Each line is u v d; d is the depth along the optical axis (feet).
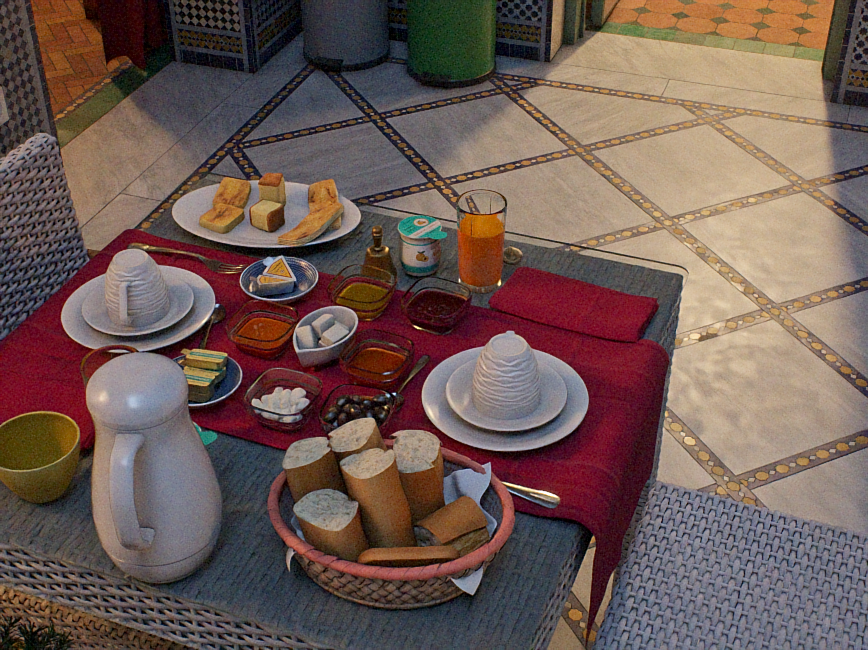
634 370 5.189
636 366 5.211
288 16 13.928
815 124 12.415
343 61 13.370
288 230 6.098
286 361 5.287
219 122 12.487
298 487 4.203
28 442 4.688
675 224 10.880
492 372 4.814
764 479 8.260
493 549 4.088
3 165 5.743
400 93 13.012
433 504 4.301
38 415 4.662
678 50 13.878
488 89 13.084
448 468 4.478
